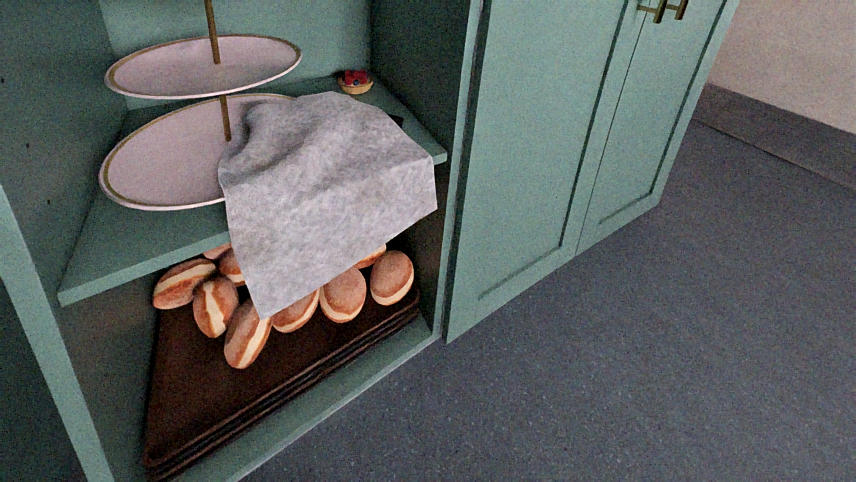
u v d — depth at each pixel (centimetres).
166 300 62.6
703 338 86.5
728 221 121.3
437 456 64.4
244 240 41.7
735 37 165.3
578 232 86.6
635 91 77.0
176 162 46.8
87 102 45.8
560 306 89.1
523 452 65.9
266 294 45.8
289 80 74.3
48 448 55.3
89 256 37.5
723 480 65.7
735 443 70.3
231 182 42.7
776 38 154.3
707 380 79.0
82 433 39.0
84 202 41.9
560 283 94.4
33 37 35.7
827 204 134.6
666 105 90.2
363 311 68.0
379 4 74.5
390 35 71.4
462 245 61.9
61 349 34.9
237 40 55.3
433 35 56.1
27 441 50.7
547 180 72.0
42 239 33.0
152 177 44.2
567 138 70.5
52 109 37.3
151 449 50.5
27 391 51.9
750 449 69.8
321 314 67.1
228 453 55.0
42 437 54.2
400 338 69.2
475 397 71.9
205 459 53.4
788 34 151.2
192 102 65.0
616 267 100.5
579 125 71.2
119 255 37.7
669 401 74.9
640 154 92.6
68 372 36.0
